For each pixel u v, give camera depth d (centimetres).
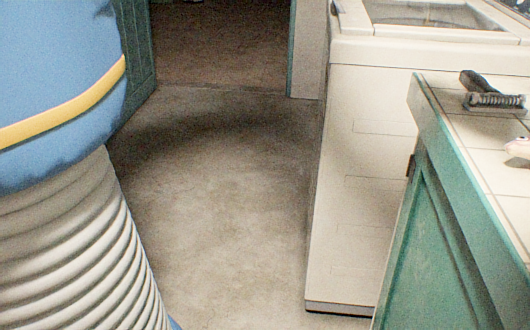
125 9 242.9
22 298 61.0
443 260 64.4
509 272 40.1
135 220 179.5
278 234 175.3
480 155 55.8
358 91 99.1
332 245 124.2
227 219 182.2
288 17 502.5
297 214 186.9
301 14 268.2
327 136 106.0
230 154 228.5
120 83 69.1
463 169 53.2
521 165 54.0
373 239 121.6
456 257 57.4
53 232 61.1
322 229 121.4
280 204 192.6
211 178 208.3
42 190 58.5
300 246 169.7
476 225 48.1
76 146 57.1
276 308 143.6
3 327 62.6
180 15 490.7
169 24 454.5
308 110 280.4
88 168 65.9
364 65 95.9
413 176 81.8
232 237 172.7
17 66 49.1
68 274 64.3
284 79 327.4
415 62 94.2
